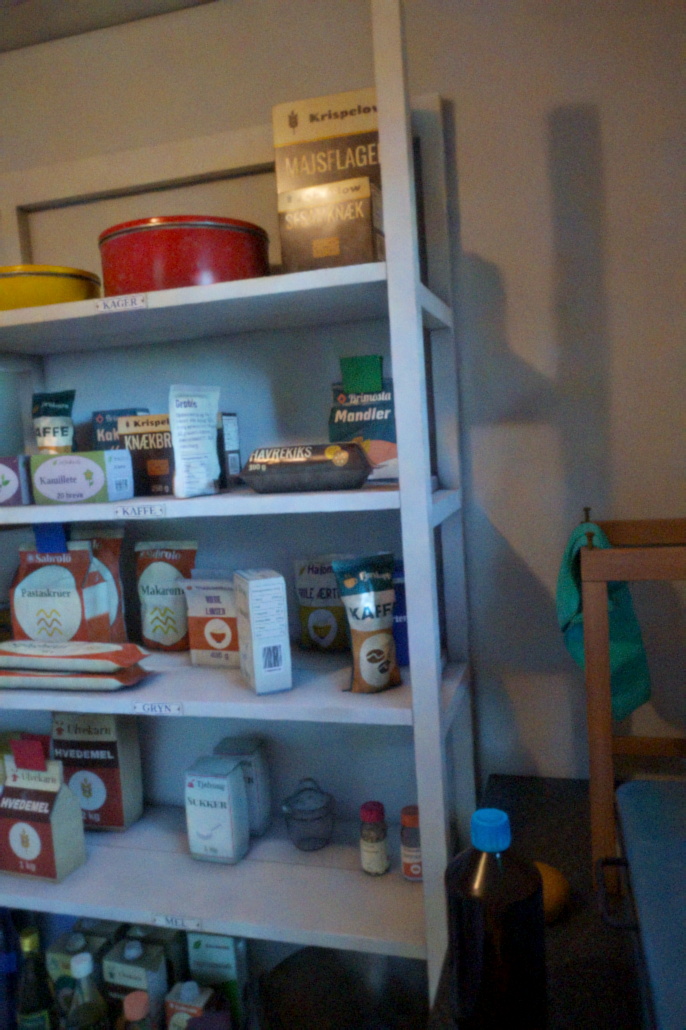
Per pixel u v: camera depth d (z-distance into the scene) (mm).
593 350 1207
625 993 795
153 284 1089
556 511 1249
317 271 986
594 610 931
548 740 1292
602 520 1231
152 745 1505
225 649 1253
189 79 1338
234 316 1166
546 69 1182
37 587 1325
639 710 1247
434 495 1161
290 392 1350
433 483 1221
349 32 1256
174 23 1335
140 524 1459
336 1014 1394
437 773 1015
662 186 1156
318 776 1415
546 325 1222
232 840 1269
